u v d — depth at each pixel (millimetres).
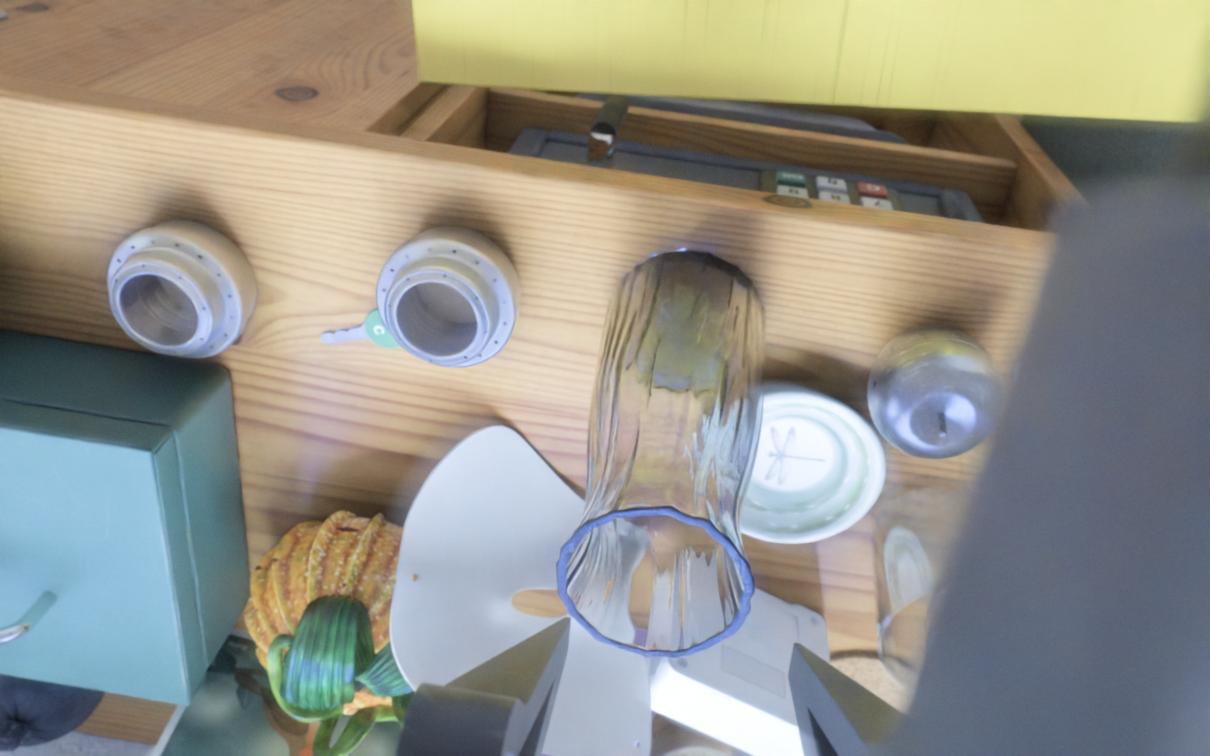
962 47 482
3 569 536
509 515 562
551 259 501
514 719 191
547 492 567
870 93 498
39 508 510
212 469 554
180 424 510
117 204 516
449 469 536
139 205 515
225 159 496
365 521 570
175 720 619
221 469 566
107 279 509
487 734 184
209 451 546
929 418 456
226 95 609
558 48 506
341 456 583
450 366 510
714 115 970
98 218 522
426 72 520
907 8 476
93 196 515
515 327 524
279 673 540
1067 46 476
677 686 511
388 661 513
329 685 510
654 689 517
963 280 480
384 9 863
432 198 492
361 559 541
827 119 1041
